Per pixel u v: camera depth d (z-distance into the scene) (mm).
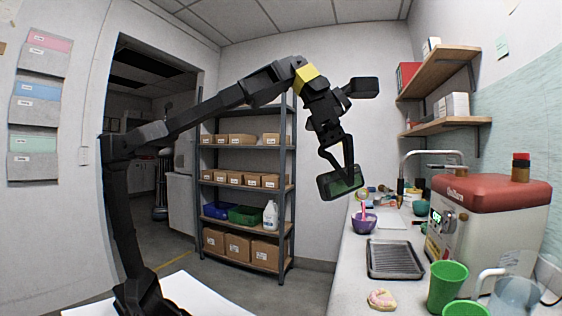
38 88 567
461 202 324
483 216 258
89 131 929
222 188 2124
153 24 1320
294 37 1892
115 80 2920
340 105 300
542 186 199
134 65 2440
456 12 652
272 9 1546
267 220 1585
